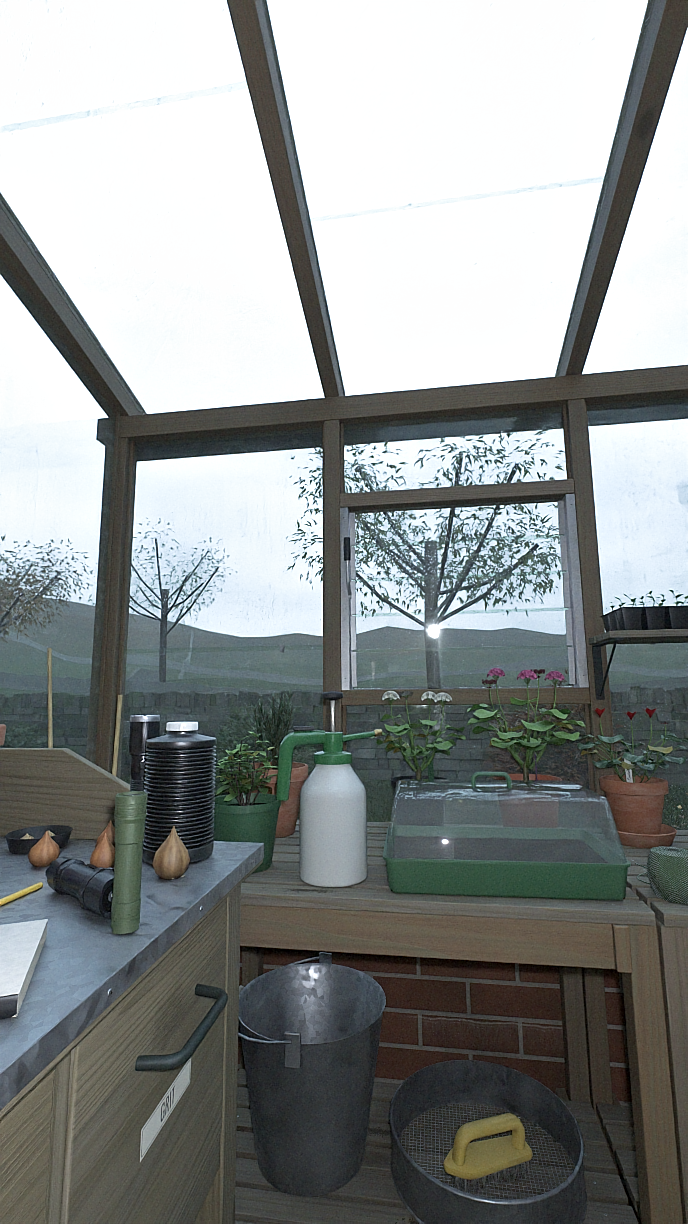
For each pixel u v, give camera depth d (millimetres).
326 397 1598
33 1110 402
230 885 709
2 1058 345
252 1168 991
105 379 1570
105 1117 487
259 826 967
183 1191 626
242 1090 1189
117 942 508
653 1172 732
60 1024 385
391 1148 1044
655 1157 735
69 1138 443
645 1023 759
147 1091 557
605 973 1246
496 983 1277
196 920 607
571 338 1424
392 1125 984
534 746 1134
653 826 1122
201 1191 679
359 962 1329
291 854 1077
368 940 828
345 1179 957
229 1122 763
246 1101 1156
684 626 1205
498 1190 940
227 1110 758
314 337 1411
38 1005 404
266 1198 932
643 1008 762
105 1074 489
